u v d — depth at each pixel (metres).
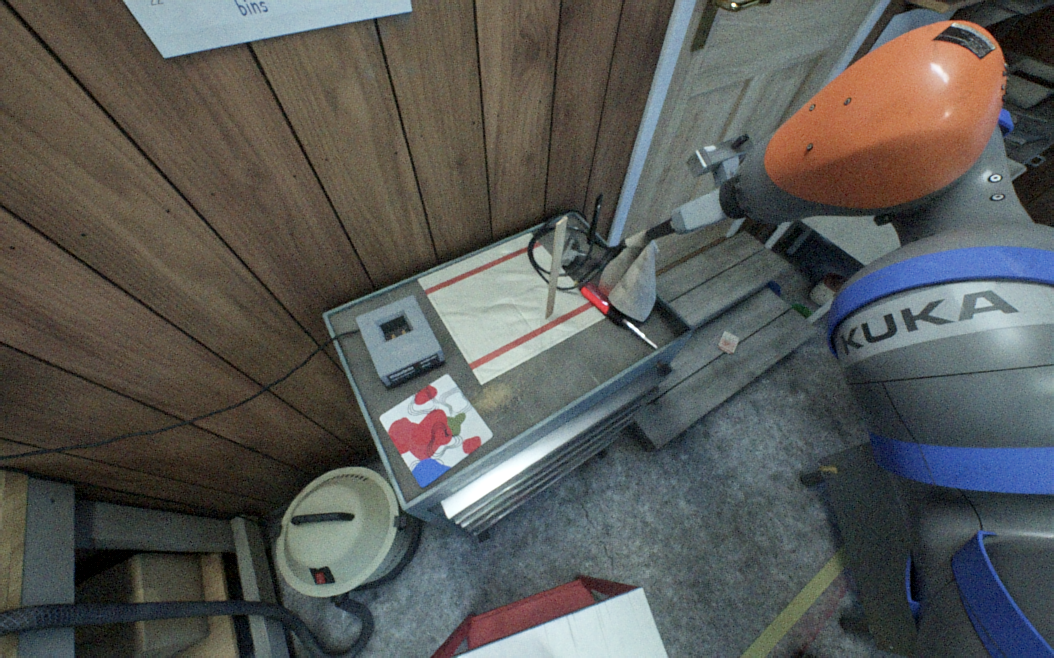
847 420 1.753
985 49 0.249
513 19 0.586
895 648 1.109
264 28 0.441
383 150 0.626
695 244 1.736
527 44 0.627
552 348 0.774
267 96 0.491
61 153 0.428
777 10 0.894
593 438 0.966
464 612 1.301
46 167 0.430
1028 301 0.209
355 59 0.513
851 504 1.311
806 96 1.278
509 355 0.759
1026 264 0.213
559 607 1.200
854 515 1.294
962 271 0.225
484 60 0.608
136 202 0.498
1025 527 0.227
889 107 0.274
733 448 1.657
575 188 0.968
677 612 1.327
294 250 0.671
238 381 0.827
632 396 0.813
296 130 0.537
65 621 0.612
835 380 1.866
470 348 0.764
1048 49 1.739
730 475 1.593
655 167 1.099
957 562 0.224
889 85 0.274
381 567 1.137
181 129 0.469
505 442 0.664
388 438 0.659
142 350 0.654
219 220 0.568
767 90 1.136
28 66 0.373
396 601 1.310
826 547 1.460
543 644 0.660
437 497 0.643
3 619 0.549
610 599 0.700
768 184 0.388
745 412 1.752
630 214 1.218
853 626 1.277
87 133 0.428
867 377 0.266
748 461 1.629
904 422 0.250
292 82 0.494
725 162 0.472
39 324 0.541
